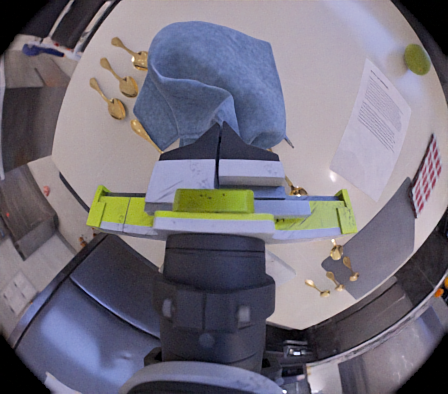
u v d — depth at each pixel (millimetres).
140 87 168
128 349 351
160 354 56
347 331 878
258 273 61
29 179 1251
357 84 129
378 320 671
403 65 75
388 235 217
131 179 229
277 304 337
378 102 129
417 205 167
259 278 60
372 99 131
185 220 60
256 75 136
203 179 80
